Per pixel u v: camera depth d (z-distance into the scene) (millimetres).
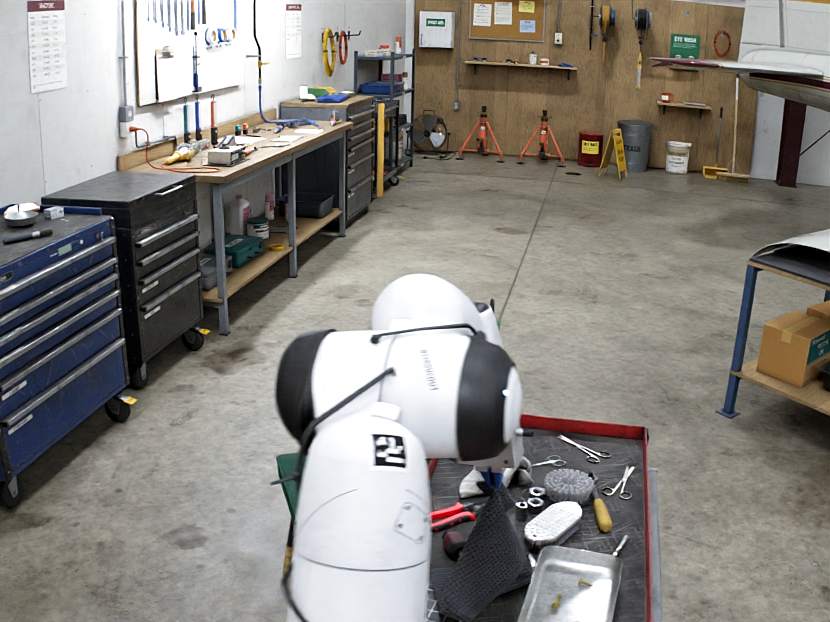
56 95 3817
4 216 3326
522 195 8404
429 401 692
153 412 3779
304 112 6624
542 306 5270
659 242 6844
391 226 7081
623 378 4255
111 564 2696
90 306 3286
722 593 2606
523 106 10435
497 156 10625
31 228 3214
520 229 7094
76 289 3204
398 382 698
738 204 8462
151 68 4620
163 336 4070
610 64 10003
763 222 7728
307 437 677
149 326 3921
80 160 4102
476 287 5595
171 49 4797
